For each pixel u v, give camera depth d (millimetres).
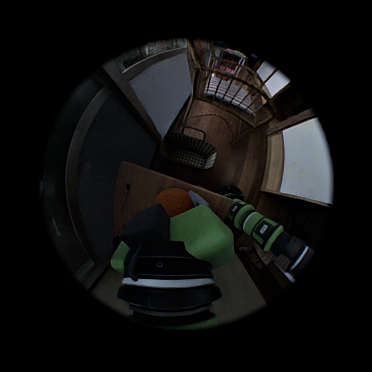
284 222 840
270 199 758
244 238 811
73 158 68
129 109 183
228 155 699
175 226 59
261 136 668
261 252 903
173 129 664
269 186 602
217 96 275
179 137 525
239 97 259
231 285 224
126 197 202
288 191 342
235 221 422
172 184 200
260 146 684
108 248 249
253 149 690
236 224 418
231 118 651
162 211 61
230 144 687
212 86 253
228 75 93
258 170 715
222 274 352
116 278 124
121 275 163
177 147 685
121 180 197
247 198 746
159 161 695
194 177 718
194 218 60
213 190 731
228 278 301
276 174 525
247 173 718
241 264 444
